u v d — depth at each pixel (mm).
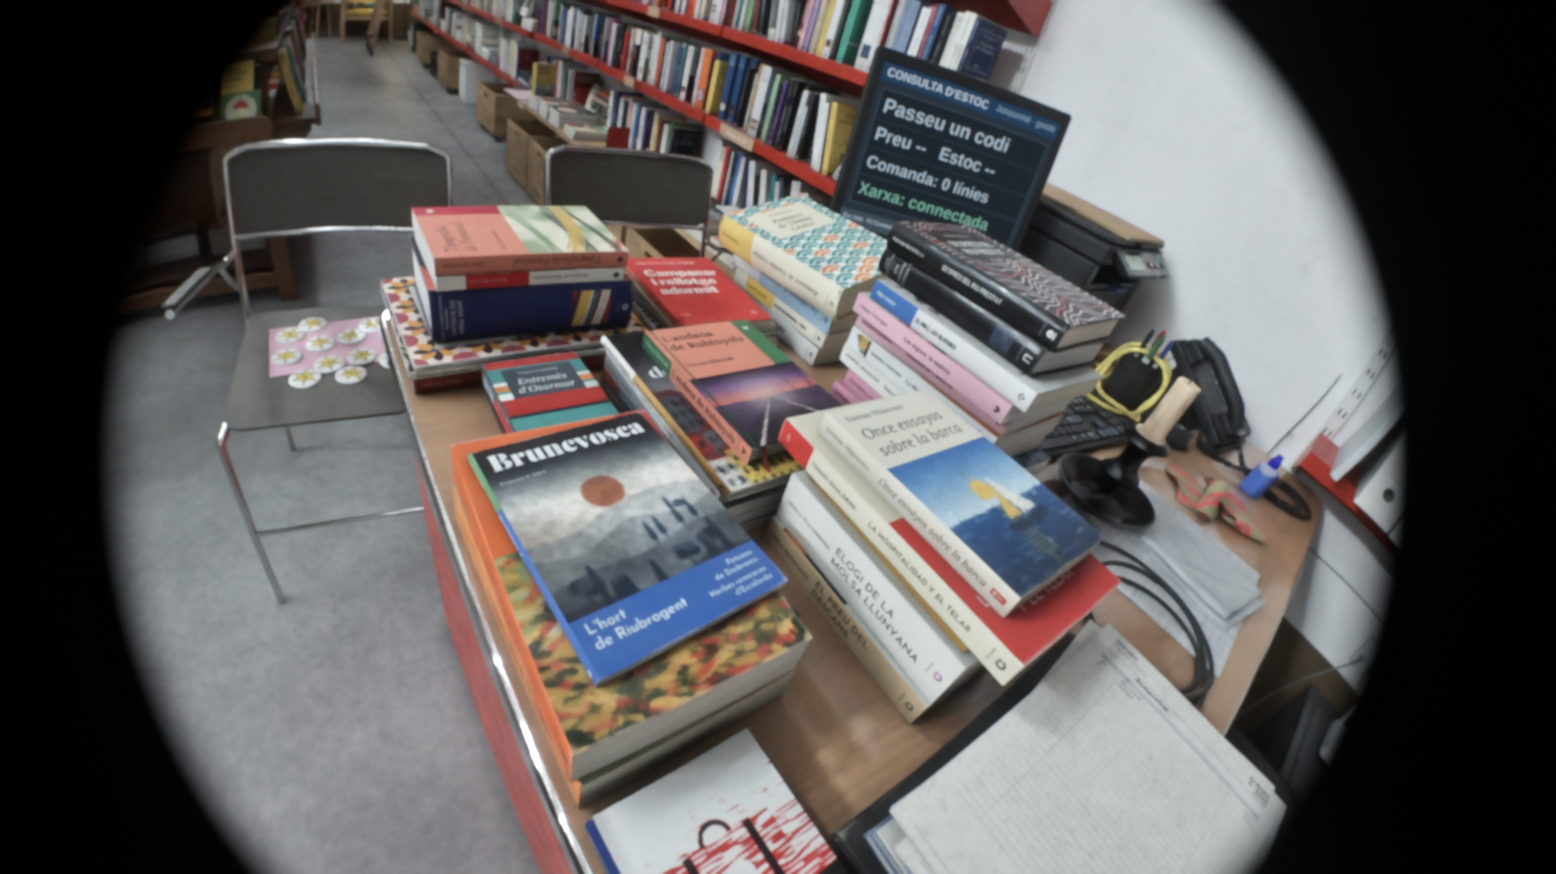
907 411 493
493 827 908
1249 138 982
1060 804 344
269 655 1005
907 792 370
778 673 390
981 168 964
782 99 1731
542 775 351
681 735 354
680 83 2135
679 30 2391
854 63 1534
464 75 4391
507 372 595
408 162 1111
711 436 540
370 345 1097
